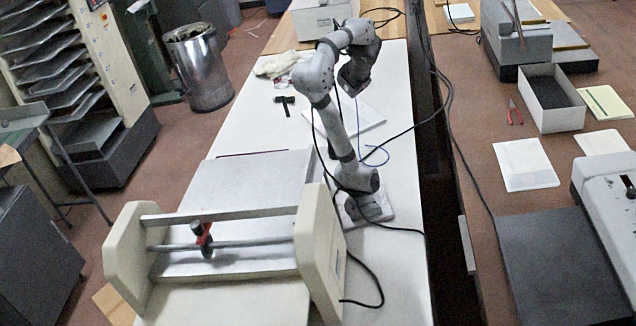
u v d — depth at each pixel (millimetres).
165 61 4220
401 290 991
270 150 1462
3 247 1439
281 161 1169
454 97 1679
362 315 938
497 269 1027
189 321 793
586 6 4920
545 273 958
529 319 866
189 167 2838
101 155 2459
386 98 1700
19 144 1680
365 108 1622
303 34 2178
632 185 1041
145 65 3498
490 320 915
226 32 4950
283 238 886
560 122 1439
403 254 1078
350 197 1163
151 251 865
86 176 2500
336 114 969
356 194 1143
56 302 1709
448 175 2659
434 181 2621
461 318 1867
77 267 1925
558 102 1528
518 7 1878
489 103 1631
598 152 1360
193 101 3368
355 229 1154
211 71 3304
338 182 1116
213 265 878
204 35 3135
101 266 2108
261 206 886
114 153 2535
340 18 2158
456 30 2215
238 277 880
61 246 1832
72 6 2202
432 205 2457
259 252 912
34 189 2282
